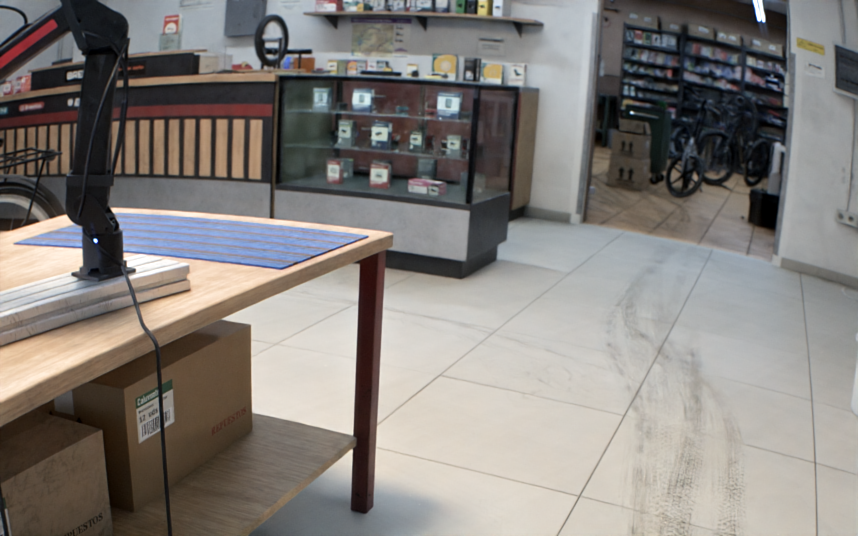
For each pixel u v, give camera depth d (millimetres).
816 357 3382
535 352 3069
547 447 2363
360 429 1893
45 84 4227
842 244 4857
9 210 4752
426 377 2774
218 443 1793
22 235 1684
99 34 973
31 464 1283
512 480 2179
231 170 4081
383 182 3973
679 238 5523
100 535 1472
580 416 2574
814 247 4953
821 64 4322
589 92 5098
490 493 2111
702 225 6213
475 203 3763
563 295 3817
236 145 3998
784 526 2056
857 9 3905
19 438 1362
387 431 2391
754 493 2204
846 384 3111
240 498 1642
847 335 3798
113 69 987
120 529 1521
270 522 1934
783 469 2353
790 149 4722
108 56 1013
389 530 1932
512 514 2027
